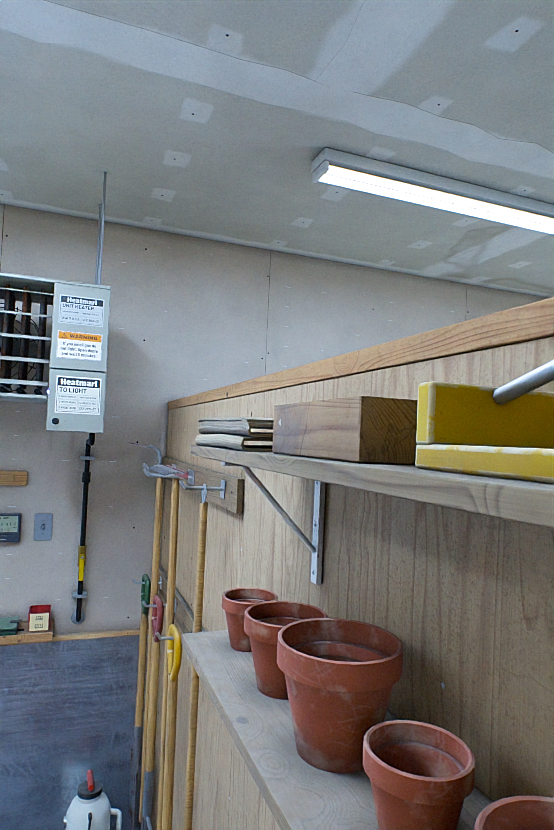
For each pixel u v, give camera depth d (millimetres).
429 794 462
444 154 1797
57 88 1541
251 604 931
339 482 468
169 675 1732
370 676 593
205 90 1520
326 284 2891
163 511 2563
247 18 1252
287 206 2254
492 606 596
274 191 2122
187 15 1251
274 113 1613
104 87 1527
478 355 637
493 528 600
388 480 398
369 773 495
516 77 1410
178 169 1981
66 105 1620
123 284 2529
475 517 628
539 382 397
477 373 637
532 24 1232
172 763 1725
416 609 721
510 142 1707
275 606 876
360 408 487
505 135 1673
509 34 1265
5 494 2344
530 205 2078
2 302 2352
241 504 1431
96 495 2472
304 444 595
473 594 624
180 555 2148
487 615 602
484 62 1360
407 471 384
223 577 1572
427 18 1228
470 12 1206
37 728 2345
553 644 520
